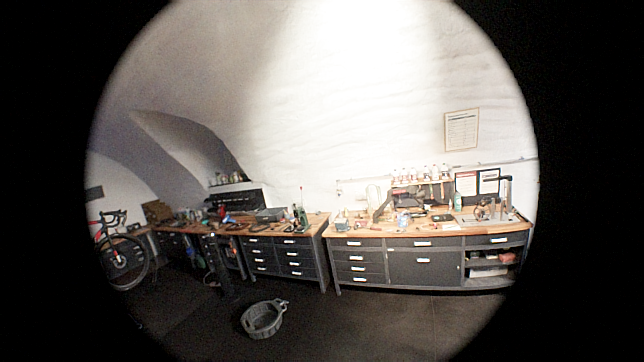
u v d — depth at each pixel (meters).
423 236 1.776
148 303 2.619
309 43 1.512
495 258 1.655
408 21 1.261
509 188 1.578
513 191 1.929
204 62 1.690
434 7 1.126
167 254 3.967
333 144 2.391
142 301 2.670
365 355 1.506
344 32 1.406
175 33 1.357
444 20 1.192
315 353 1.621
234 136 2.699
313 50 1.564
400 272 1.939
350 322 1.895
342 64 1.661
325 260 2.546
